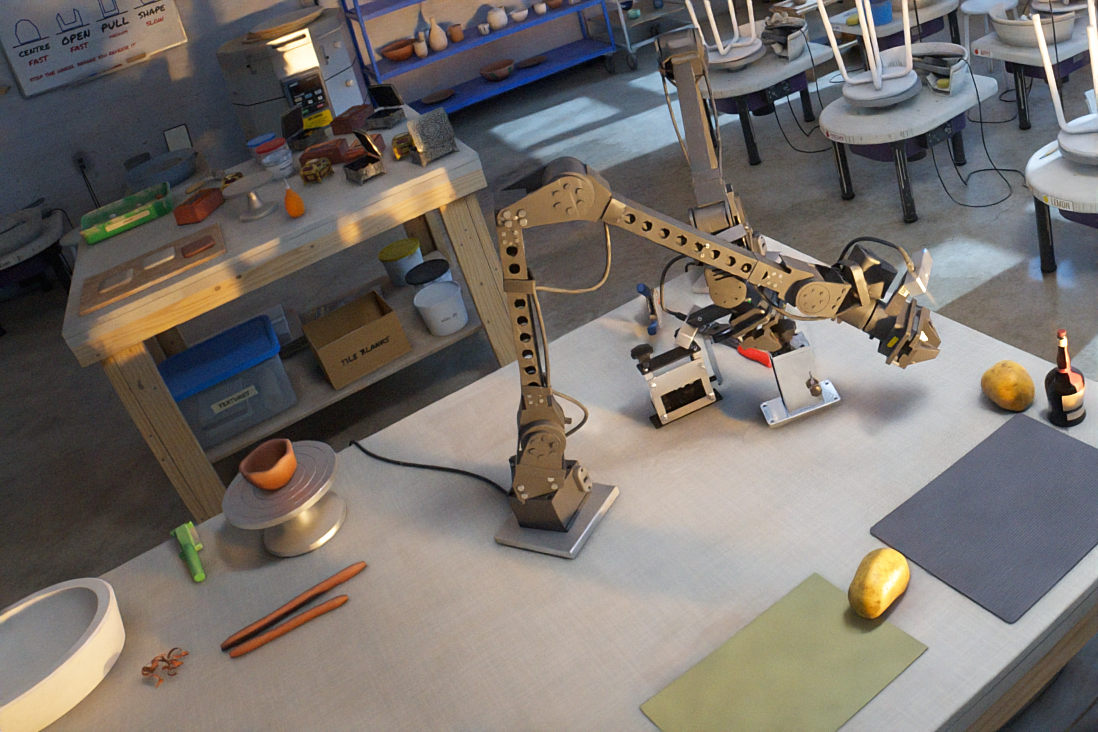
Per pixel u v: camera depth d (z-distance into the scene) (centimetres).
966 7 508.8
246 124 450.1
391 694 104.3
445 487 145.1
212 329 364.8
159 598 119.7
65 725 99.3
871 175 435.8
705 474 144.9
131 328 209.3
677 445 152.2
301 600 118.4
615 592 122.2
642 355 152.3
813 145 477.8
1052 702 154.9
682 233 131.4
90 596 112.8
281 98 442.2
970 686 103.5
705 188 148.9
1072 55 438.4
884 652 109.3
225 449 242.9
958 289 337.0
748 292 148.9
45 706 98.3
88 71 435.0
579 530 132.3
